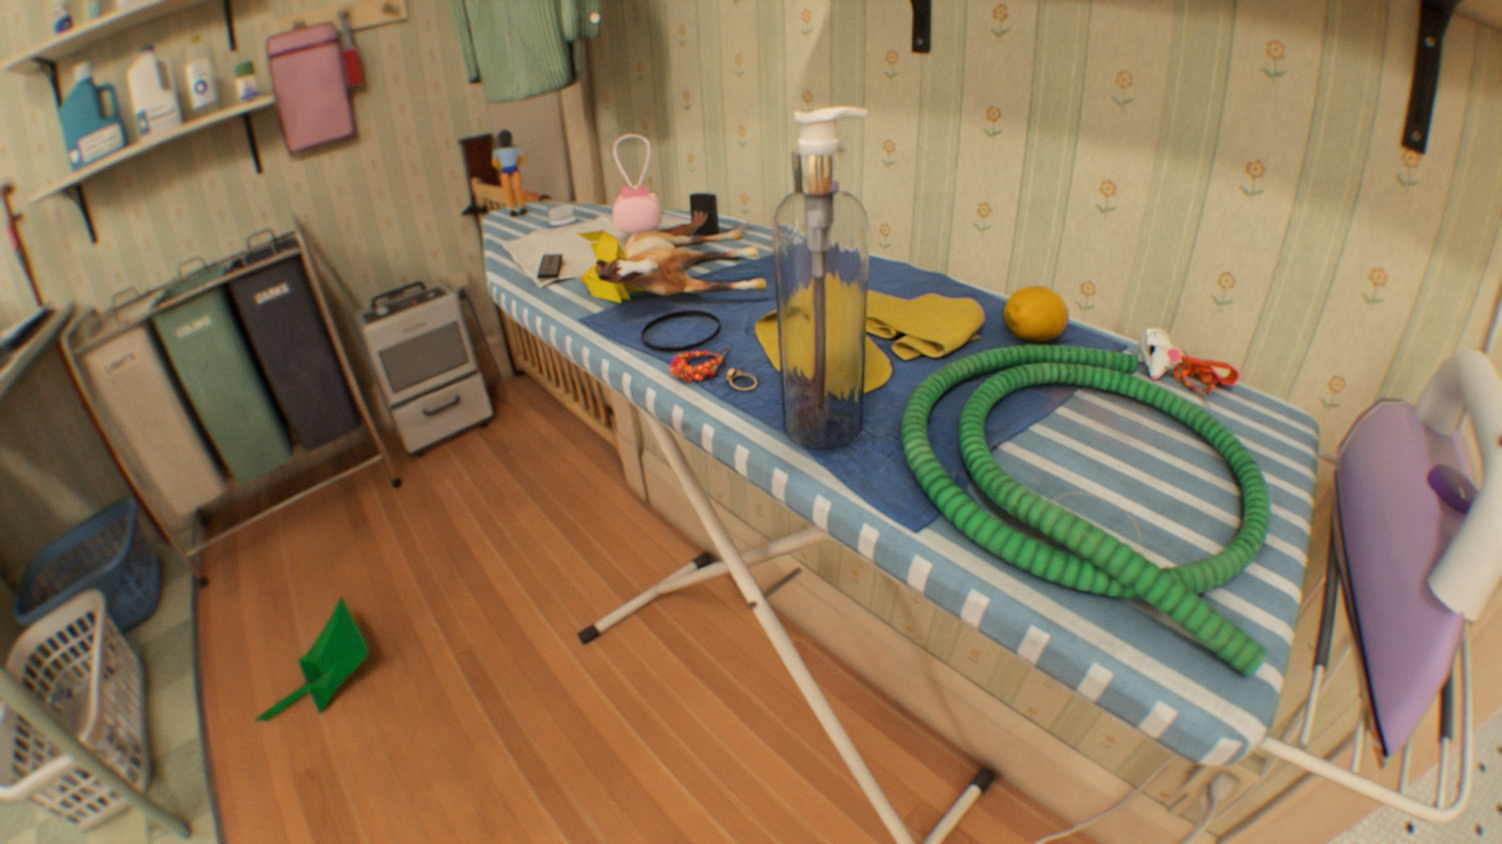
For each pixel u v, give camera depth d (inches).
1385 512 9.16
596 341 19.57
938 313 19.45
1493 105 7.29
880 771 38.14
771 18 26.29
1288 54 12.04
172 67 39.00
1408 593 7.34
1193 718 7.71
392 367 63.77
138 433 41.68
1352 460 11.75
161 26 35.65
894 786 37.08
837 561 42.36
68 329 33.36
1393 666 6.94
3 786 16.87
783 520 45.55
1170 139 16.37
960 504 11.48
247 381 49.64
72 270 38.33
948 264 25.67
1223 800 22.14
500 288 24.91
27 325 29.81
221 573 52.45
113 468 48.71
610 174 43.50
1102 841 31.09
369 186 62.99
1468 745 5.68
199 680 40.22
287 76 47.88
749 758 39.50
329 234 61.74
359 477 67.89
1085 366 15.88
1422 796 24.86
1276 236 14.94
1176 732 7.88
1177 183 16.87
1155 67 15.57
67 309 37.93
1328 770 6.68
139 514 52.33
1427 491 8.19
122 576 48.72
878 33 22.70
